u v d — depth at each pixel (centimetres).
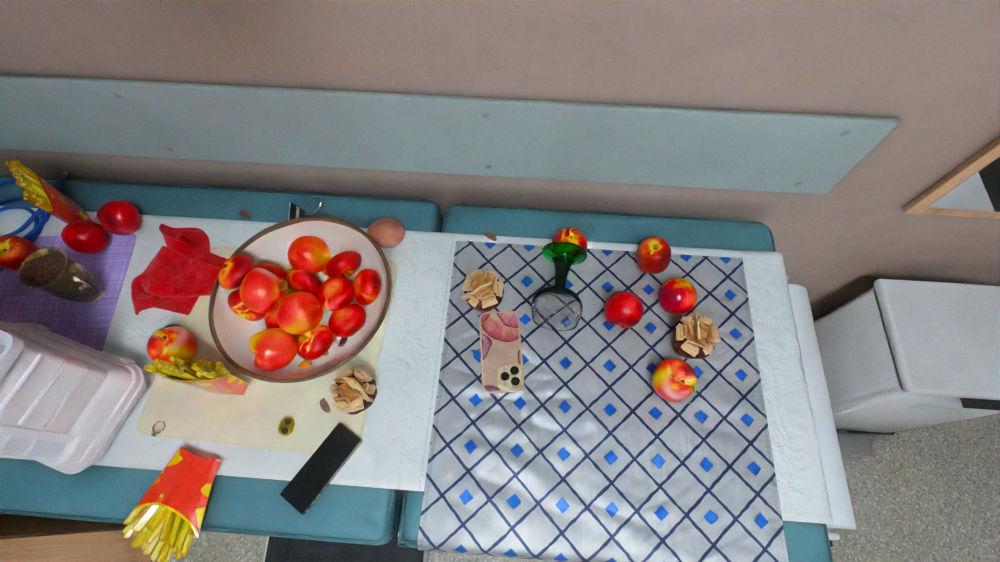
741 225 99.0
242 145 93.7
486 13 65.7
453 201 108.2
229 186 109.3
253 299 78.1
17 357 61.4
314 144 91.8
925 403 109.6
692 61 70.2
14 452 66.0
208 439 81.6
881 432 145.9
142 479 79.3
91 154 102.0
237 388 81.7
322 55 74.1
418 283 93.7
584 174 94.1
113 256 96.5
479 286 85.9
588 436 81.5
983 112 74.8
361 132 87.7
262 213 100.8
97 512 77.4
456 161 93.3
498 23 66.9
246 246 88.7
